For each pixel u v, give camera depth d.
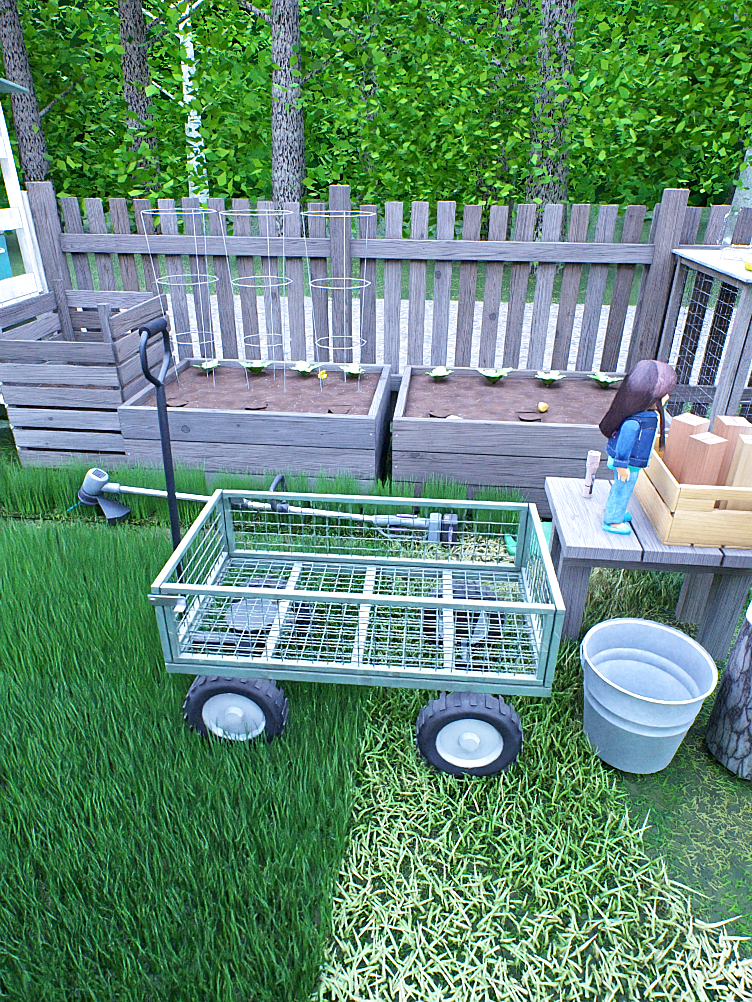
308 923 1.210
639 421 1.595
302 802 1.475
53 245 3.250
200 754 1.598
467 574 1.862
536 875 1.357
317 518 2.659
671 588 2.232
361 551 2.361
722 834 1.498
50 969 1.181
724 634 1.932
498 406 2.878
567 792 1.552
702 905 1.355
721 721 1.620
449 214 3.088
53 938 1.205
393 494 2.679
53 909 1.308
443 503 1.769
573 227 3.061
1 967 1.213
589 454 1.867
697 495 1.617
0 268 3.129
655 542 1.702
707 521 1.647
